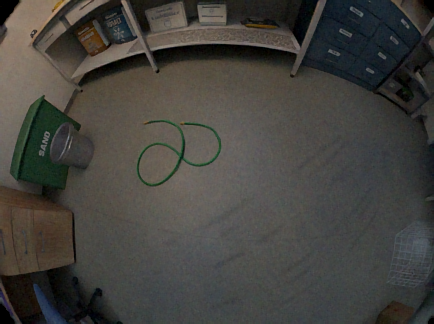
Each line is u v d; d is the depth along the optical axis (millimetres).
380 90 811
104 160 787
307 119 808
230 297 574
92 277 577
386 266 490
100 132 845
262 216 682
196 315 540
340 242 612
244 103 844
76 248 629
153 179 745
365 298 443
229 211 694
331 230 637
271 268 610
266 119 812
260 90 869
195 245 656
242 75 907
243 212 691
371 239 586
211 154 769
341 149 753
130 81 956
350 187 690
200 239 663
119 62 1063
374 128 789
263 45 715
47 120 520
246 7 787
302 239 639
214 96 864
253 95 858
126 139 815
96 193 733
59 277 526
